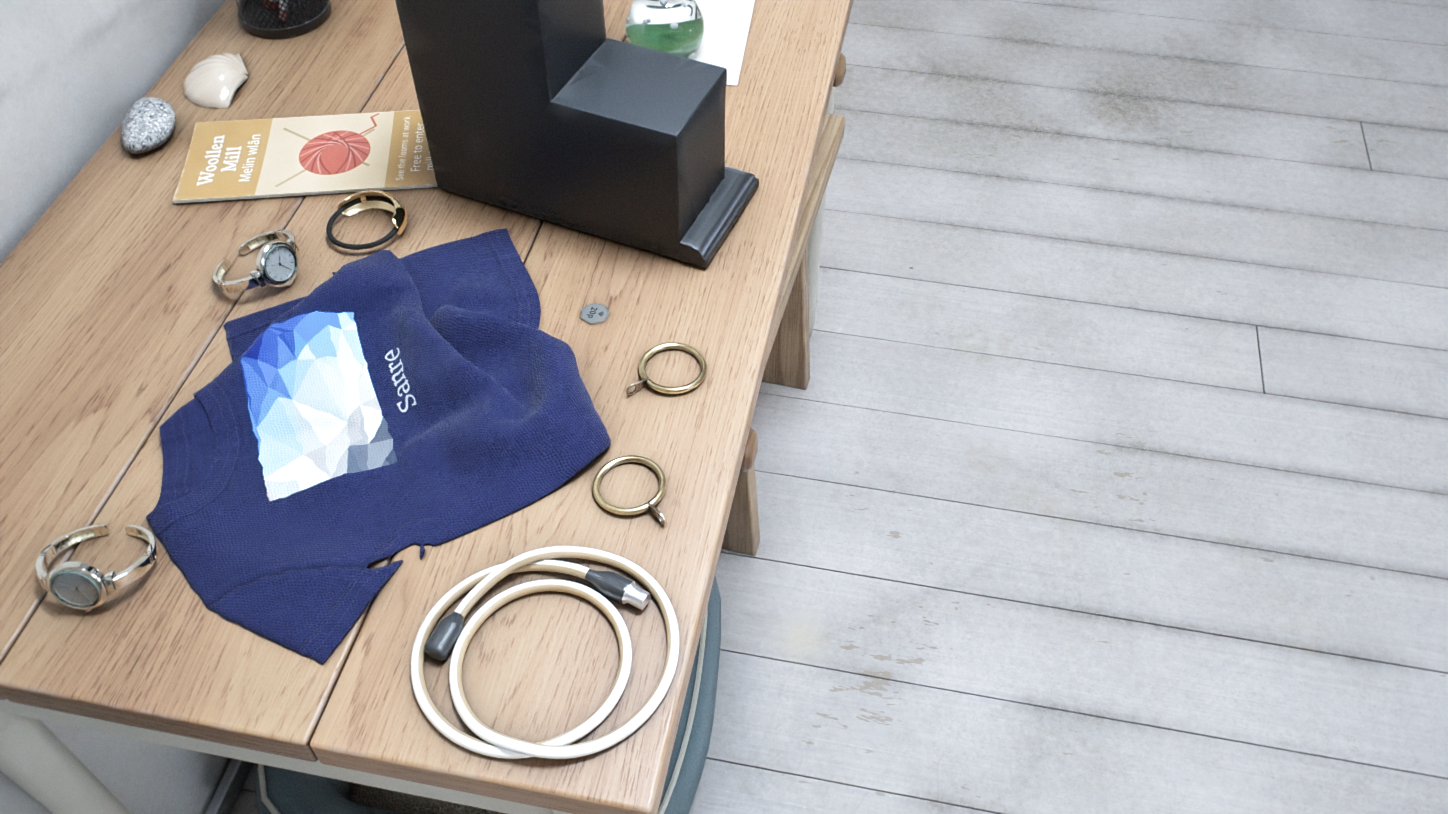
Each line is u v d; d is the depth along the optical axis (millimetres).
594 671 676
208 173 956
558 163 867
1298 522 1627
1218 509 1642
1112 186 2082
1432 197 2060
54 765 945
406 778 657
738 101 1020
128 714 667
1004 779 1397
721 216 899
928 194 2070
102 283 880
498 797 651
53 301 868
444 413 786
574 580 715
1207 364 1814
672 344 832
